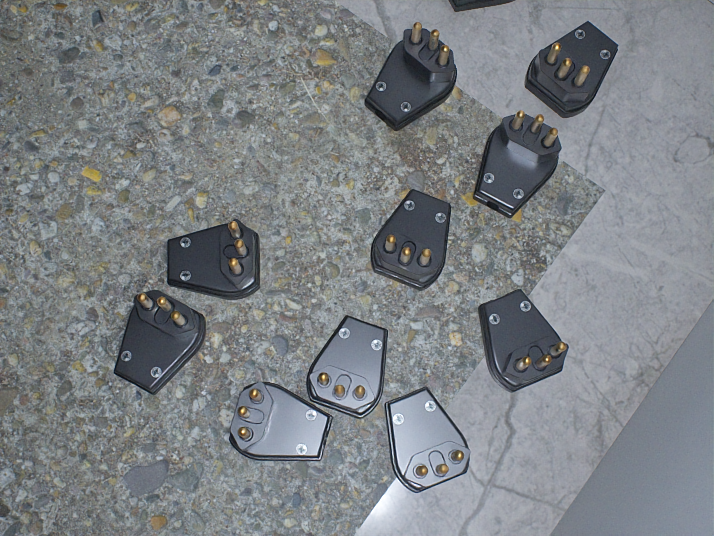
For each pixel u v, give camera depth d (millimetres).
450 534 661
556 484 667
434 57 685
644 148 711
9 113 711
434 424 655
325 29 724
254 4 728
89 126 709
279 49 721
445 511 663
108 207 699
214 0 728
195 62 719
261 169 705
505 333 666
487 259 694
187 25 724
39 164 704
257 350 681
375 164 706
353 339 664
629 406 677
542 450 671
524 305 672
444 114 713
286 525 660
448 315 686
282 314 686
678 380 619
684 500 445
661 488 492
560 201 702
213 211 699
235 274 657
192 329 649
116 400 674
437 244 677
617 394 679
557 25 728
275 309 686
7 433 669
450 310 687
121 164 704
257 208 699
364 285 690
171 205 699
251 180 703
